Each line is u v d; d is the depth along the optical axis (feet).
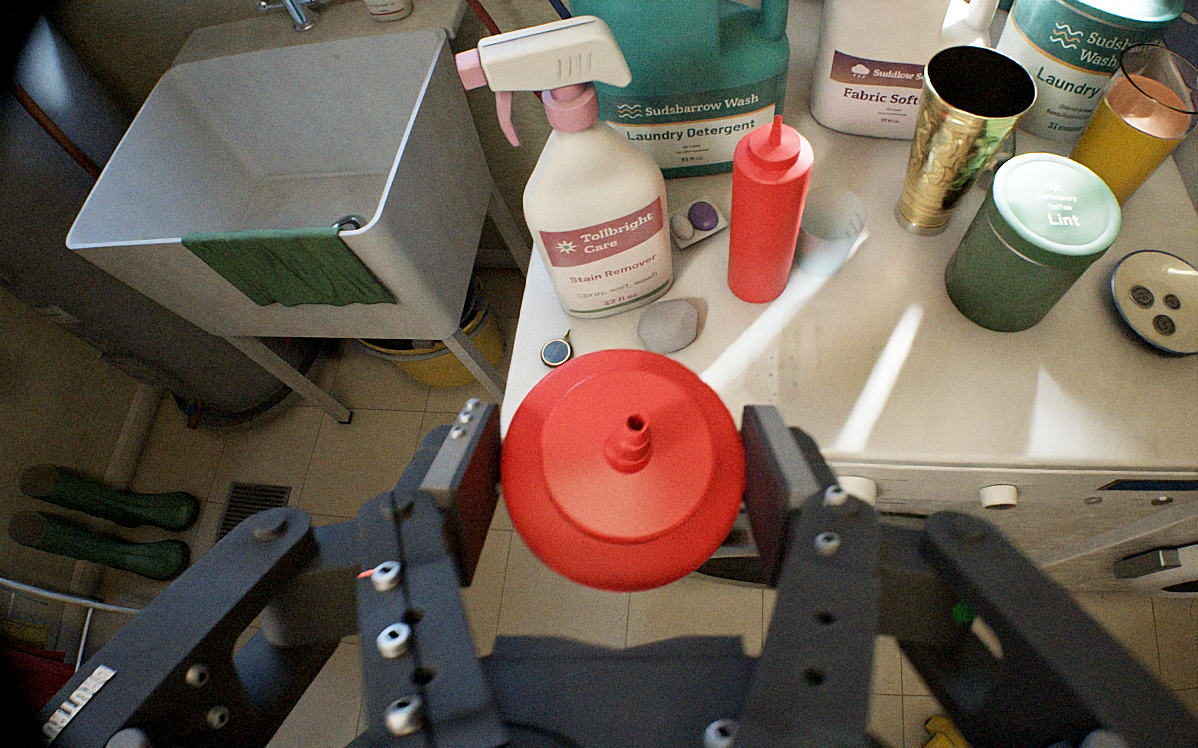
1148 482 1.606
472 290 4.900
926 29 1.628
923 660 0.305
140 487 5.385
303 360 5.607
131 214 3.226
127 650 0.213
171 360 4.531
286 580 0.276
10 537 4.159
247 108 3.697
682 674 0.225
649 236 1.557
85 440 4.978
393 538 0.289
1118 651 0.223
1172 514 2.146
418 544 0.285
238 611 0.244
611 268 1.614
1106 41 1.582
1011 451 1.542
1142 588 2.803
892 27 1.647
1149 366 1.594
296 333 3.669
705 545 0.420
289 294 3.079
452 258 3.460
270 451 5.403
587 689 0.217
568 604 4.587
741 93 1.730
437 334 3.534
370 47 3.277
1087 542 2.729
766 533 0.377
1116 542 2.501
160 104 3.356
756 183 1.356
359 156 4.040
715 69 1.647
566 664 0.228
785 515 0.347
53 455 4.642
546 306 1.881
